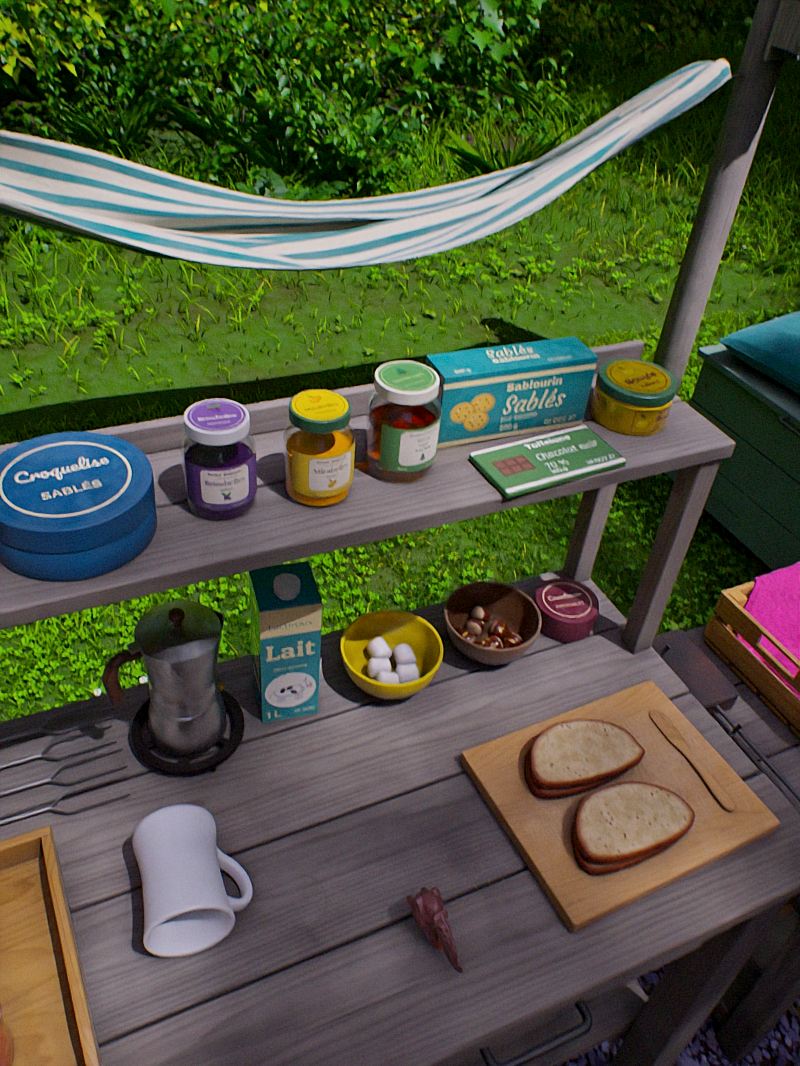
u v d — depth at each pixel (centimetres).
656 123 255.4
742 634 159.9
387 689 111.8
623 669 125.0
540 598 128.7
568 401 102.7
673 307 318.9
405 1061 84.2
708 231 298.4
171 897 86.0
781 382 242.4
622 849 98.0
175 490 90.2
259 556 84.2
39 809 100.0
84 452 83.8
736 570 262.3
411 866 99.5
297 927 93.2
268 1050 84.0
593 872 97.5
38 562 77.2
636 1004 142.7
